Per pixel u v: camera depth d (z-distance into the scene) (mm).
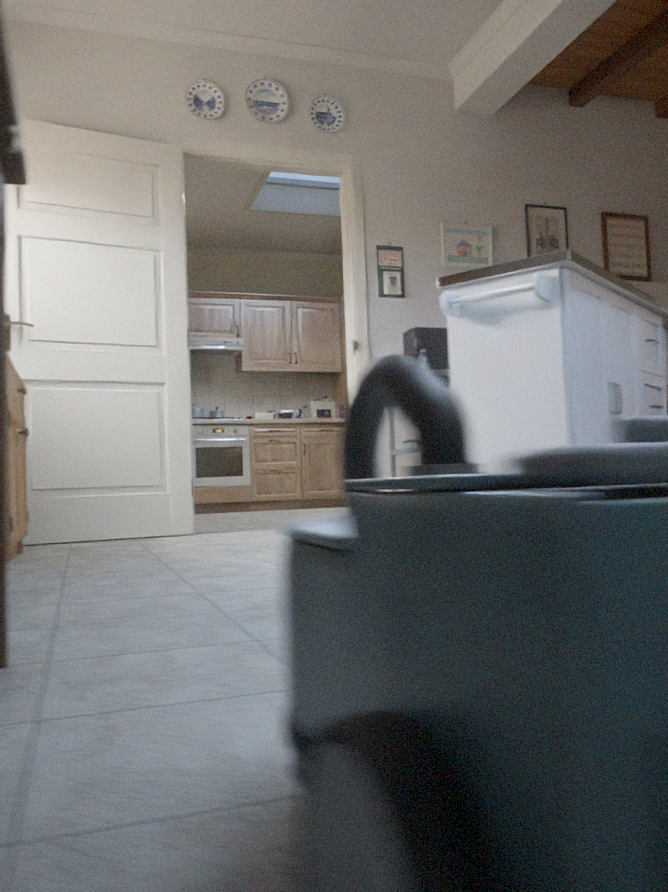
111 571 2354
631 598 205
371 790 262
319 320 8122
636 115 5199
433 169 4701
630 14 4236
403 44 4465
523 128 4917
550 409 2366
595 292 2539
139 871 489
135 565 2516
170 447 4017
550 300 2367
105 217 3943
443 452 529
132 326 3967
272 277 8343
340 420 7848
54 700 903
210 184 6411
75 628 1381
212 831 542
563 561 206
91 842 532
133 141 4024
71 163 3873
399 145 4640
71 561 2757
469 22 4275
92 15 4070
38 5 3982
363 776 272
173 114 4227
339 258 8570
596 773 198
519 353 2431
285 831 538
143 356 3980
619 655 203
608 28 4361
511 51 4138
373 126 4594
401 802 248
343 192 4602
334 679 396
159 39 4221
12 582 2158
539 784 218
